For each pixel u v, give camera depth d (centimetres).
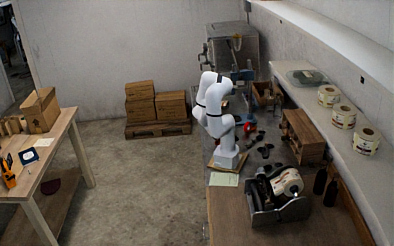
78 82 411.2
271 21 219.3
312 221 116.8
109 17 360.4
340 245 101.2
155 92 409.1
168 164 321.3
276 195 122.9
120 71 397.7
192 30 359.9
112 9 354.6
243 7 315.4
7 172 176.4
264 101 210.7
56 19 365.9
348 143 88.3
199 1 339.7
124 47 379.8
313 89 126.1
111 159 346.9
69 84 413.9
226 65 249.9
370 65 65.8
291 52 185.8
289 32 182.1
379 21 77.8
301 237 111.3
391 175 70.0
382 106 86.1
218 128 142.4
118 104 423.7
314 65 149.7
